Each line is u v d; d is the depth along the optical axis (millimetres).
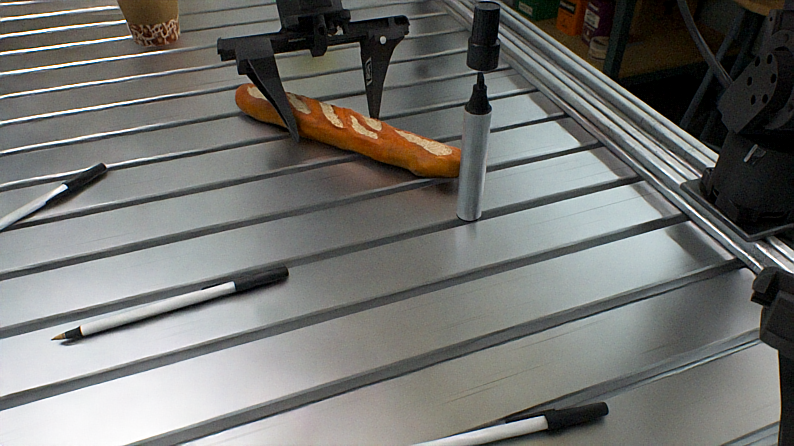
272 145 561
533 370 370
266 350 380
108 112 604
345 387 369
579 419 337
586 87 637
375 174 527
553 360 376
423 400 353
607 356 379
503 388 360
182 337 387
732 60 2281
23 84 648
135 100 624
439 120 599
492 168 543
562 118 616
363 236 464
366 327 395
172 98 635
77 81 655
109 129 580
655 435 337
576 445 332
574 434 337
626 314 406
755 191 426
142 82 654
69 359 373
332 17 542
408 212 487
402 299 428
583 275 434
